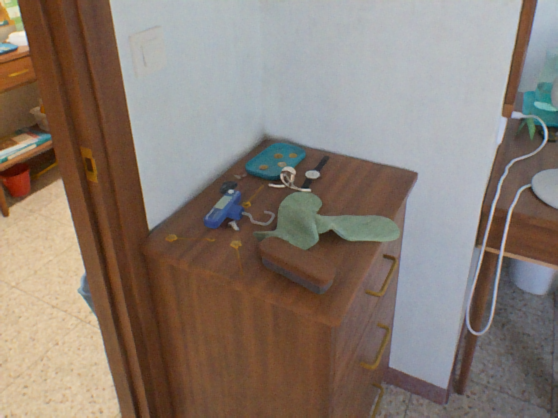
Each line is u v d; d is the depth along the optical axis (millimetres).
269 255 910
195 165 1162
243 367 1020
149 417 1185
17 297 1985
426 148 1221
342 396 1028
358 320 1029
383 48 1170
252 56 1303
